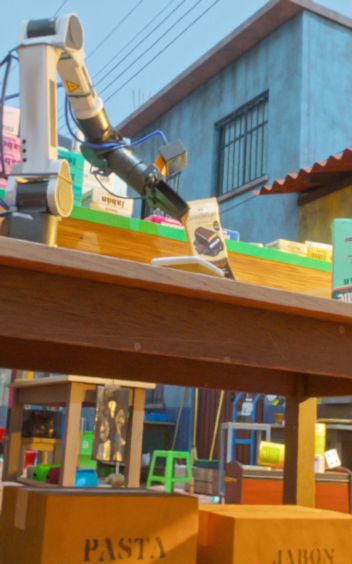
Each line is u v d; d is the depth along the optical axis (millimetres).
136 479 3477
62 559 1096
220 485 6154
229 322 1116
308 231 7344
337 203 7015
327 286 1675
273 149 8117
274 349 1151
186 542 1218
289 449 1770
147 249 1449
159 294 1061
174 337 1062
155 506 1196
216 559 1266
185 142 10024
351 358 1231
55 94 1179
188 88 9979
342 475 2257
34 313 960
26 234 1126
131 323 1030
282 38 8303
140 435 3523
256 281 1574
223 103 9262
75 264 948
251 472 2205
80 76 1282
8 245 906
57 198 1141
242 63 9000
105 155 1394
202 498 7014
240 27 8572
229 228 8671
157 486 8521
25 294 958
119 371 1557
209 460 7776
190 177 9740
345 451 6406
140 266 996
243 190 8469
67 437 3336
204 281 1045
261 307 1139
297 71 7940
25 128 1163
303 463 1746
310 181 6738
